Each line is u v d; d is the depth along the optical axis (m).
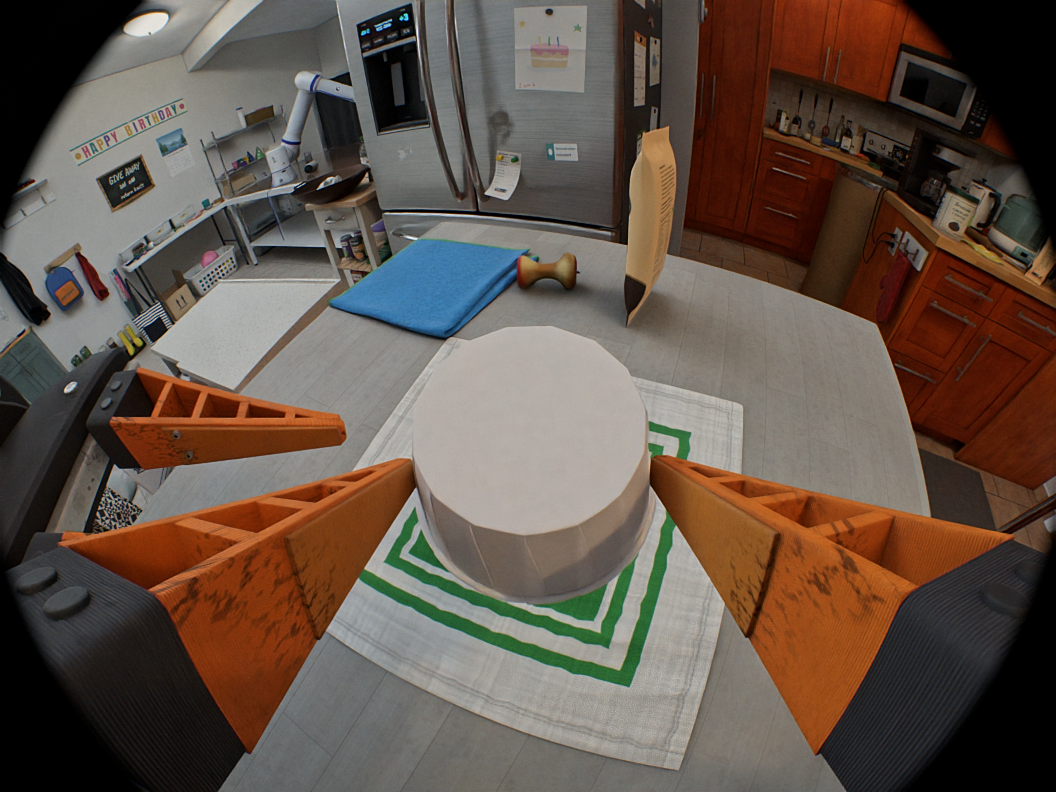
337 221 1.350
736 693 0.139
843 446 0.234
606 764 0.125
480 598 0.194
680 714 0.137
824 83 1.443
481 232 0.511
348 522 0.057
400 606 0.190
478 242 0.488
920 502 0.185
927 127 1.271
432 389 0.085
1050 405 0.597
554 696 0.153
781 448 0.241
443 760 0.130
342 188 1.233
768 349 0.314
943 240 0.648
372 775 0.120
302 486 0.062
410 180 1.139
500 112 0.850
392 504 0.079
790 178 1.854
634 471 0.072
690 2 0.811
